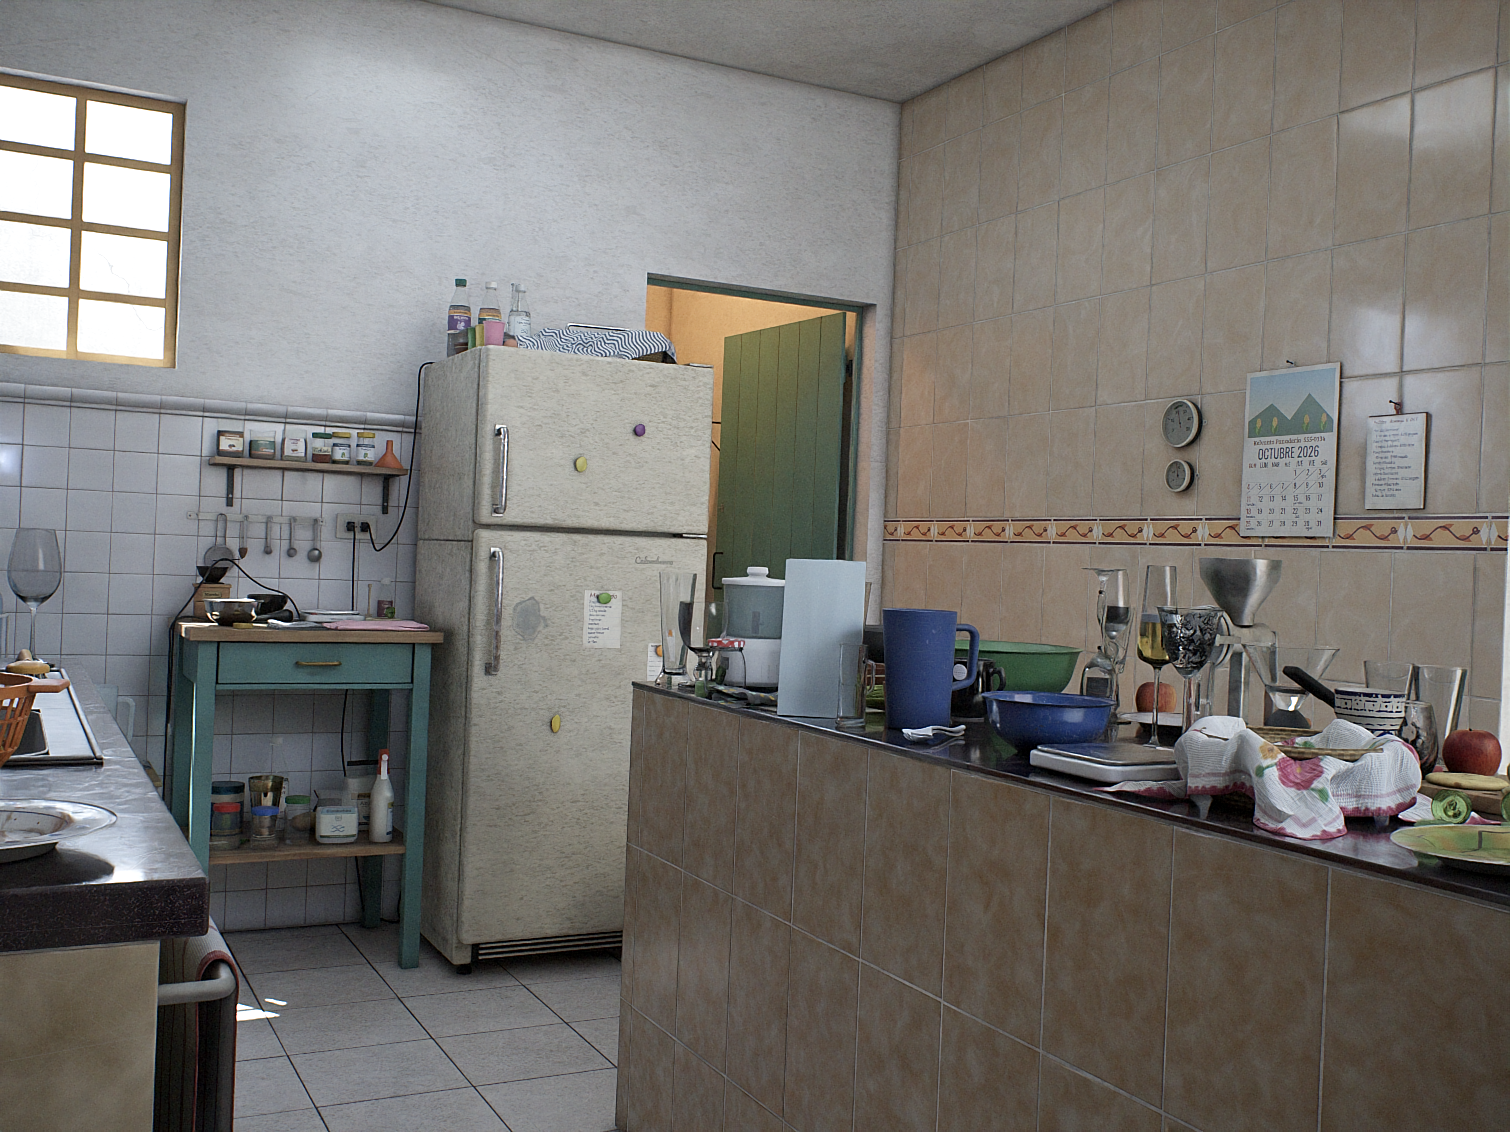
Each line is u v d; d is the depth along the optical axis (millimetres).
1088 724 1893
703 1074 2474
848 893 2077
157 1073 1319
